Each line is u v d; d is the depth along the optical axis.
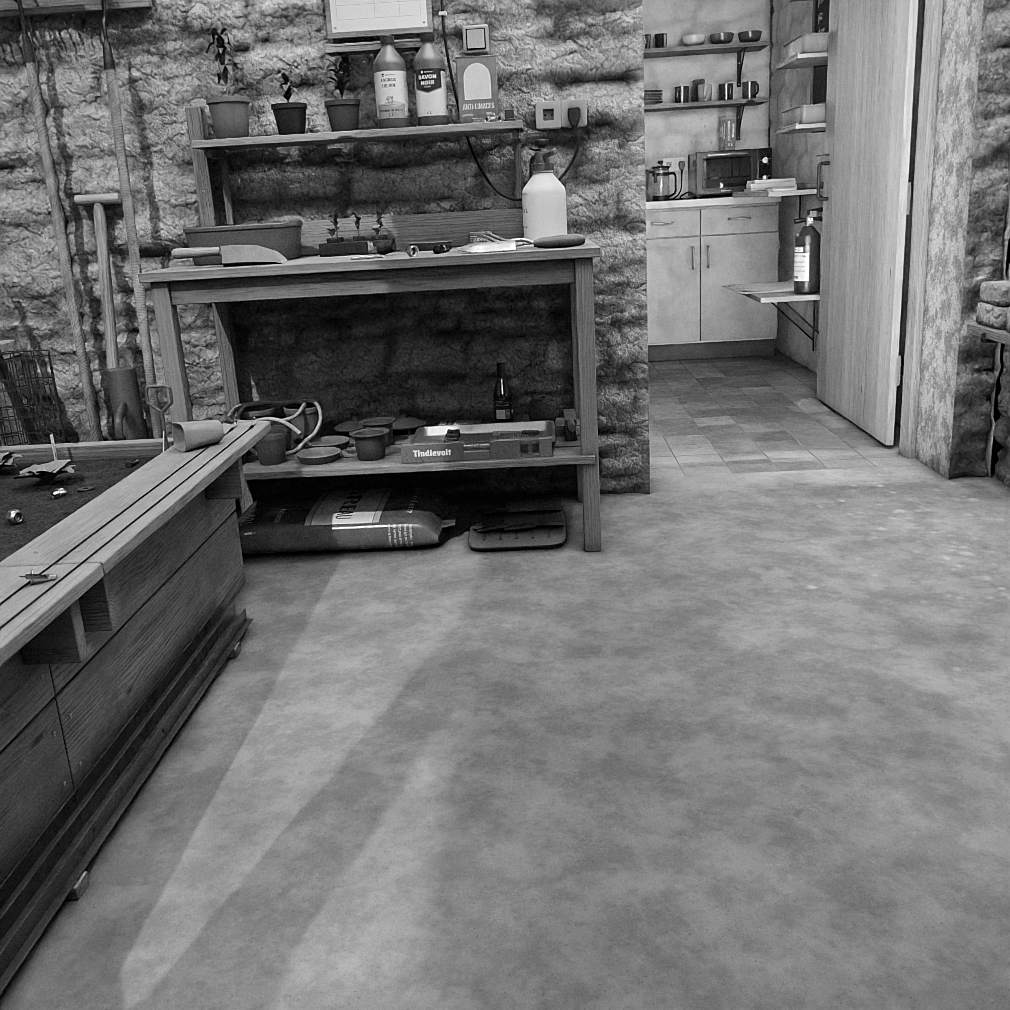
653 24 5.754
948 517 2.845
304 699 1.996
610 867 1.444
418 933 1.334
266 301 3.110
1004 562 2.491
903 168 3.329
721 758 1.703
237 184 2.995
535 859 1.471
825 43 4.104
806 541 2.720
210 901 1.420
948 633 2.119
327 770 1.737
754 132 5.904
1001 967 1.219
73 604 1.498
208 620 2.282
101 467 2.441
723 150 5.733
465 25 2.848
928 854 1.430
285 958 1.303
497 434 2.911
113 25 2.892
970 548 2.598
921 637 2.108
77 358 3.077
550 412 2.998
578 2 2.842
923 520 2.832
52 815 1.588
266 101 2.947
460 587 2.537
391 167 3.007
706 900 1.365
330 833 1.560
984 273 3.014
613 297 3.066
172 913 1.400
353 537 2.793
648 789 1.628
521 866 1.457
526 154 2.956
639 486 3.248
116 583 1.859
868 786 1.599
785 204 5.629
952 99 3.028
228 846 1.541
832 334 4.197
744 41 5.617
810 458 3.544
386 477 3.258
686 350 5.783
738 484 3.280
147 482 2.006
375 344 3.130
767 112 5.863
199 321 3.128
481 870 1.453
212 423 2.286
